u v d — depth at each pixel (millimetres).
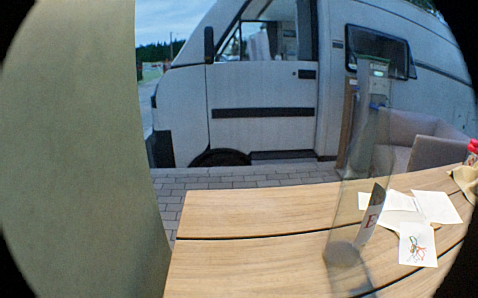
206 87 2289
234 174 2063
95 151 188
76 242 137
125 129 261
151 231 327
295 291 225
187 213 379
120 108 245
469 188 300
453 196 322
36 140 104
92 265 152
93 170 183
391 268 220
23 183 88
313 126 2385
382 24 1775
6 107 71
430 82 2009
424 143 819
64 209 131
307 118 2349
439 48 1799
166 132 2362
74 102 151
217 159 2527
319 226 333
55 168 125
